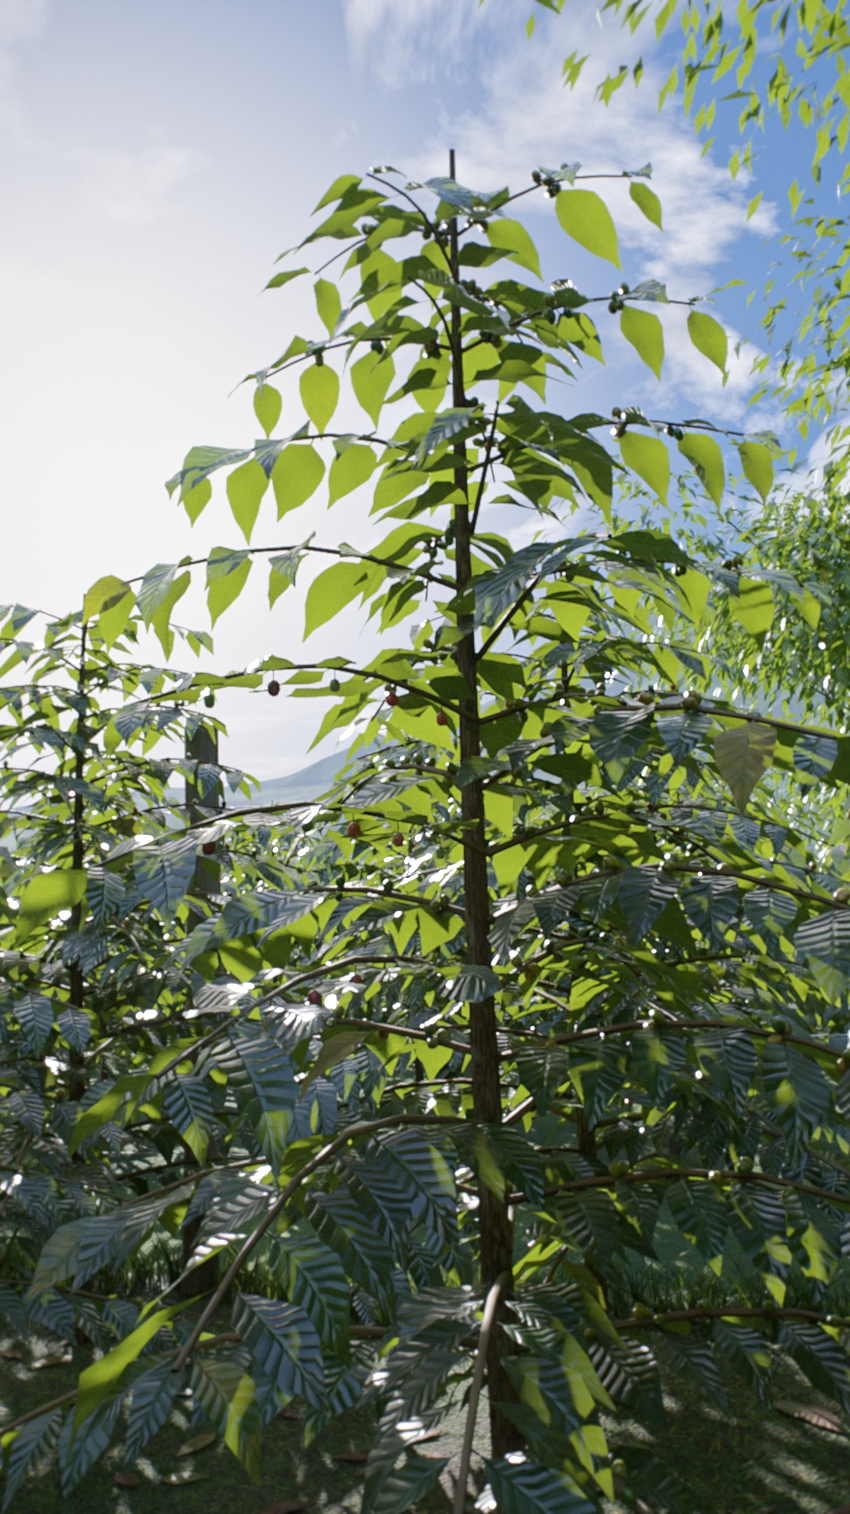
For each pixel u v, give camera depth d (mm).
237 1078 869
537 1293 1112
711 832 1460
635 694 2169
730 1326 1206
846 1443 1875
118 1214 1361
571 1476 839
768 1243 1087
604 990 1717
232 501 1431
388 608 1401
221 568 1243
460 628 1256
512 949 2239
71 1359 2382
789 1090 1030
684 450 1408
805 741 956
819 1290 1047
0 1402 2177
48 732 2368
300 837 1712
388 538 1411
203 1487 1815
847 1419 1961
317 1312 829
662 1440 1912
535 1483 813
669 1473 1107
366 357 1475
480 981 1113
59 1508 1767
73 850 2625
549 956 1407
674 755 987
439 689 1272
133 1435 1129
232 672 1207
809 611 1441
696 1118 2000
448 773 1387
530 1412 877
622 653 2384
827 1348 1165
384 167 1174
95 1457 1114
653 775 1999
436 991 1132
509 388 1656
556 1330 994
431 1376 936
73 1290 1293
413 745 2257
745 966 2360
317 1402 756
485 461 1258
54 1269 1333
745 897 1013
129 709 1110
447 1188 985
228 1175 1348
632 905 1056
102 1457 1933
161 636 1360
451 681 1246
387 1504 821
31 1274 1977
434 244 1463
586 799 2408
